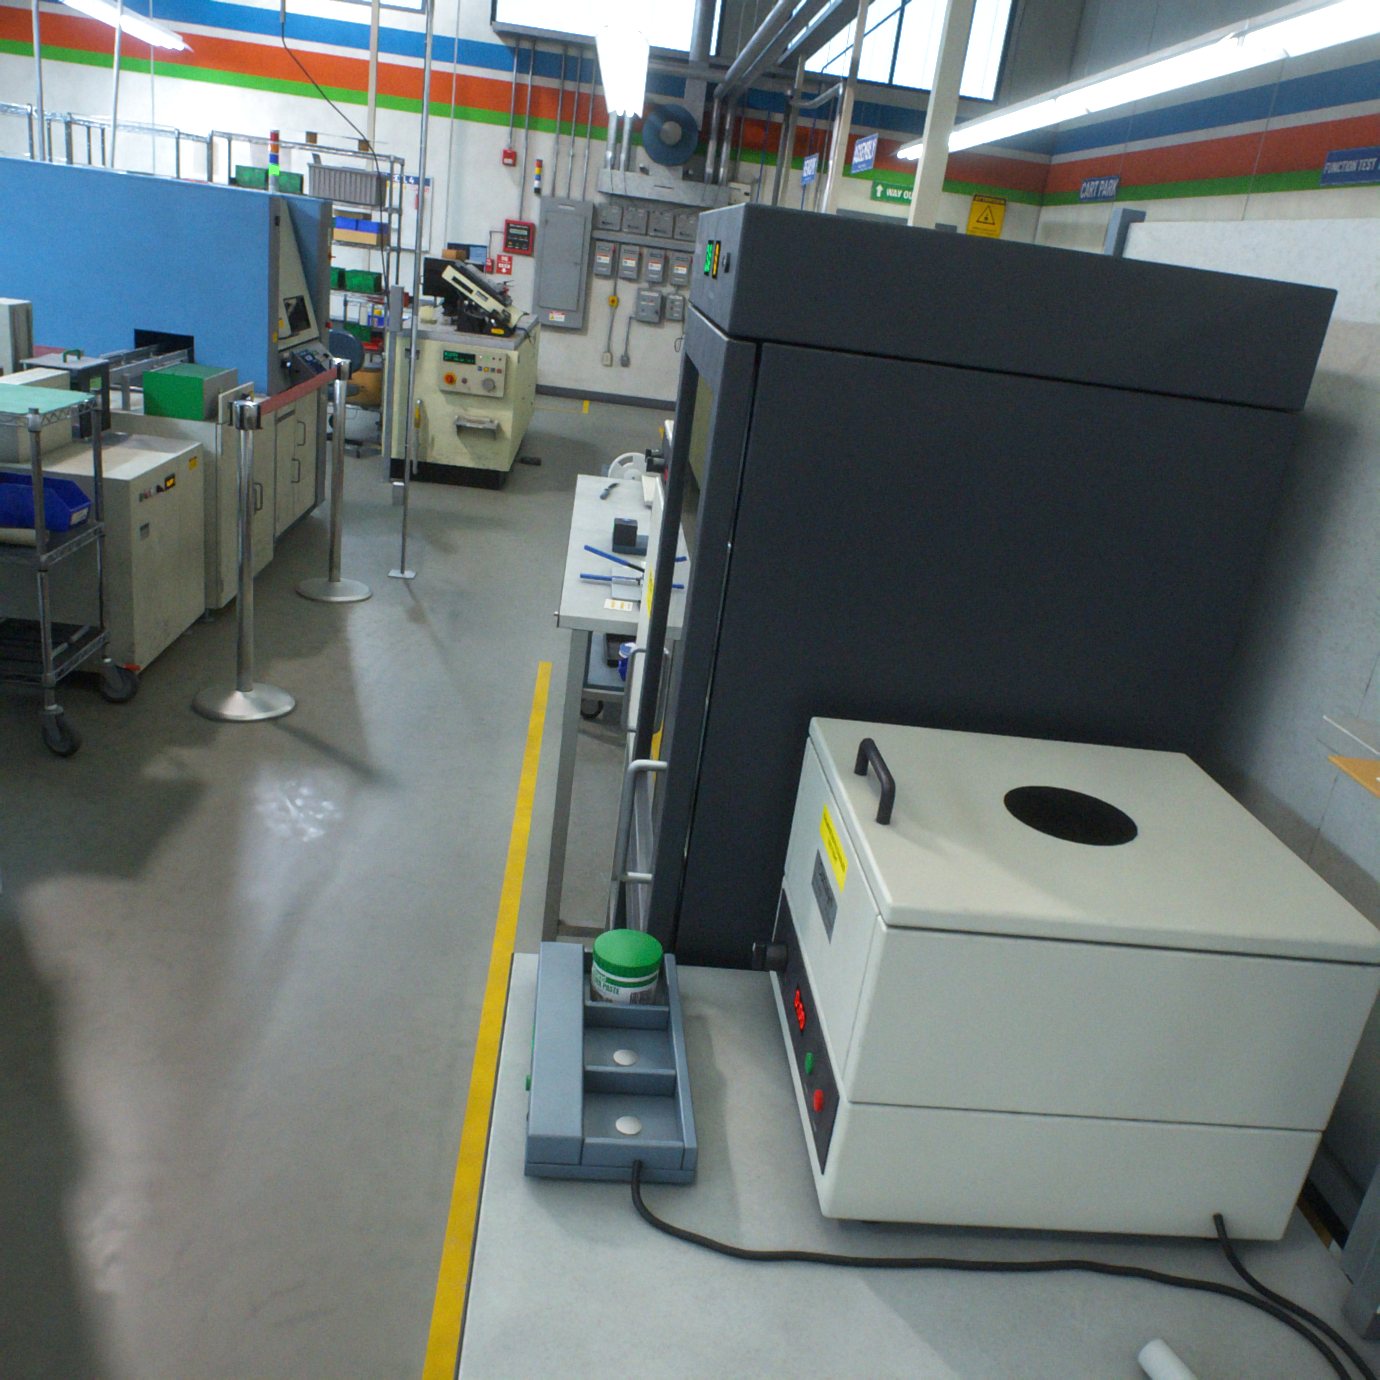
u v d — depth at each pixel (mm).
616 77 8878
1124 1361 938
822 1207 1009
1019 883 962
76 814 3308
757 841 1345
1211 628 1291
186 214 5057
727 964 1399
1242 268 1551
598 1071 1113
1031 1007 945
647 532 3379
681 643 1300
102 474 3765
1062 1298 989
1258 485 1239
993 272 1147
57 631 3856
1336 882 1246
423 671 4681
